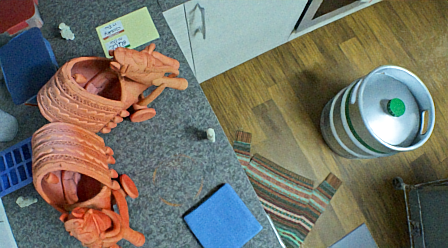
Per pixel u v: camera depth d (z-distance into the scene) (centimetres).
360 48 165.7
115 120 55.1
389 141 116.1
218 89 158.0
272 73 160.7
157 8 67.5
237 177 59.2
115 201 53.8
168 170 59.2
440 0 177.3
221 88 158.1
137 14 67.0
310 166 149.8
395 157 151.6
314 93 158.6
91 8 67.3
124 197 53.5
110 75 54.0
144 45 65.3
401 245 141.2
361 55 164.7
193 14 83.1
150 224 56.8
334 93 158.9
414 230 127.9
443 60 166.2
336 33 167.4
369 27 169.2
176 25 84.2
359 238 141.3
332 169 149.6
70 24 66.3
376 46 166.4
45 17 66.7
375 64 163.7
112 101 47.7
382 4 173.6
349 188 147.6
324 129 149.4
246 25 107.2
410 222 143.9
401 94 119.9
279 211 143.9
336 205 145.5
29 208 56.7
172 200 57.9
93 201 47.9
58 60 64.2
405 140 116.8
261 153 150.7
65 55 64.5
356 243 140.8
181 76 63.8
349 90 126.8
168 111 62.0
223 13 90.9
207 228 56.0
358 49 165.5
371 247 140.3
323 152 151.5
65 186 50.3
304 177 147.8
